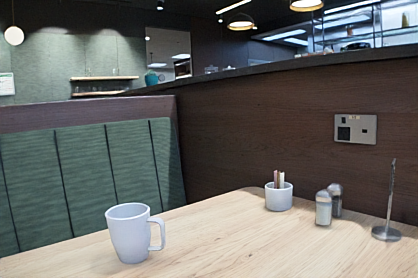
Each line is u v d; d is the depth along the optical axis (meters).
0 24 3.595
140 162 1.178
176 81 1.276
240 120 1.018
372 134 0.642
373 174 0.660
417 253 0.450
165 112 1.274
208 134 1.183
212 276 0.451
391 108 0.602
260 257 0.502
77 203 1.008
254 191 0.892
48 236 0.937
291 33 6.378
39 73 4.053
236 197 0.845
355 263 0.449
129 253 0.485
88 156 1.044
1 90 3.721
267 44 7.316
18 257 0.509
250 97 0.962
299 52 8.128
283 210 0.714
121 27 4.817
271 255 0.505
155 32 5.834
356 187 0.702
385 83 0.604
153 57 8.885
